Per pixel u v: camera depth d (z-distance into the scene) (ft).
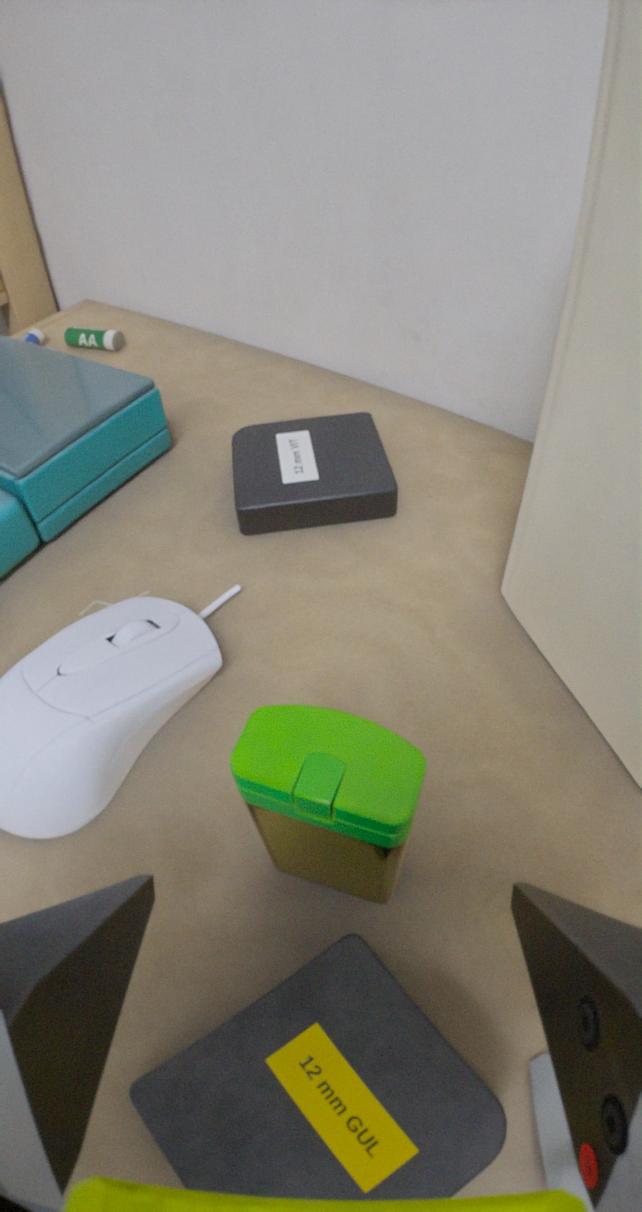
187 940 0.549
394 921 0.558
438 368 1.117
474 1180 0.398
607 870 0.576
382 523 0.931
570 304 0.519
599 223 0.445
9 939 0.254
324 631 0.798
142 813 0.639
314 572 0.868
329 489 0.901
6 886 0.581
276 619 0.814
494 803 0.634
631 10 0.318
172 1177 0.404
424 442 1.069
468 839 0.609
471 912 0.559
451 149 0.827
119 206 1.343
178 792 0.655
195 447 1.086
